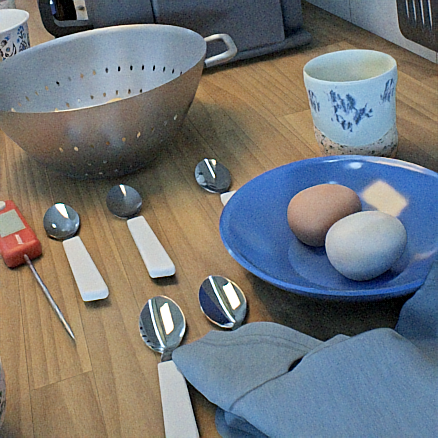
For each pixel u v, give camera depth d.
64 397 0.486
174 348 0.504
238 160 0.737
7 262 0.627
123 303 0.561
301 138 0.757
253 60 0.990
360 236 0.513
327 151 0.662
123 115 0.670
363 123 0.633
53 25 1.030
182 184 0.712
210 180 0.701
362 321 0.502
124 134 0.686
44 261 0.633
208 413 0.453
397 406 0.395
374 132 0.637
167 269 0.569
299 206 0.562
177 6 0.930
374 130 0.636
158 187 0.714
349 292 0.468
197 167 0.712
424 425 0.386
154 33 0.859
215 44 0.954
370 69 0.680
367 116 0.631
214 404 0.458
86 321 0.550
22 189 0.762
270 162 0.722
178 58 0.832
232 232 0.561
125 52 0.876
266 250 0.564
